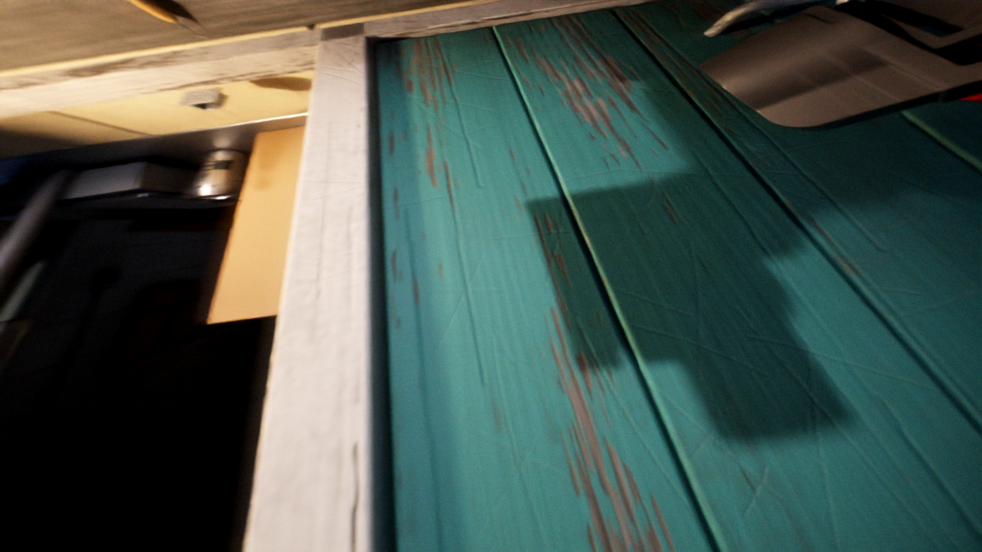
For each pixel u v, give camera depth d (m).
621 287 0.142
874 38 0.108
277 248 0.384
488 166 0.187
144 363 1.415
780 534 0.098
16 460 1.067
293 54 0.276
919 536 0.095
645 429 0.115
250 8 0.247
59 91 0.282
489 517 0.106
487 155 0.192
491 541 0.103
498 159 0.189
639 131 0.190
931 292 0.130
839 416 0.111
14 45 0.251
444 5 0.279
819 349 0.123
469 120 0.210
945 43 0.098
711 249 0.148
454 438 0.118
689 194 0.164
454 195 0.178
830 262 0.143
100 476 1.254
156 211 0.659
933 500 0.099
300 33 0.278
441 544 0.104
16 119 0.363
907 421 0.109
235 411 1.877
